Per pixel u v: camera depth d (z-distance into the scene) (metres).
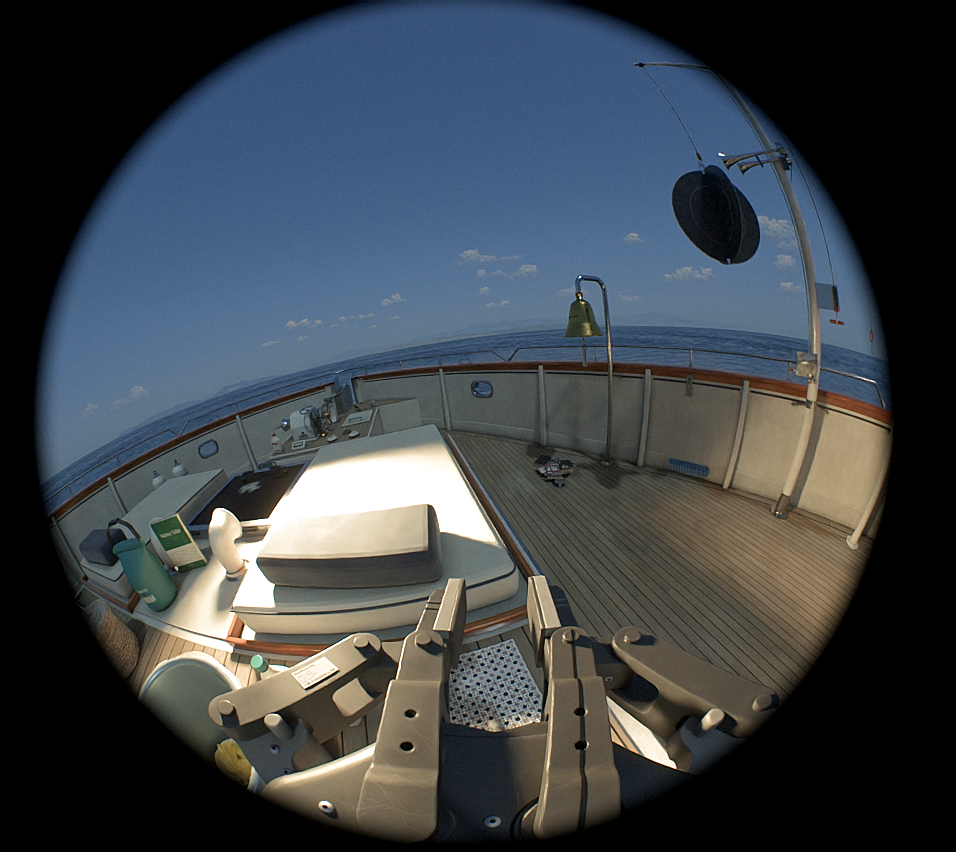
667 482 1.615
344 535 0.510
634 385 1.842
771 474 0.955
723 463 1.325
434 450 1.166
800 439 0.661
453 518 0.691
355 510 0.771
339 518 0.574
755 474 1.082
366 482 0.948
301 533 0.515
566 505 1.691
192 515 0.804
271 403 3.204
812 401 0.550
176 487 0.974
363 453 1.238
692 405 1.483
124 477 1.097
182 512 0.771
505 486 2.068
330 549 0.465
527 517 1.654
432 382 3.480
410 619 0.455
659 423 1.745
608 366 1.847
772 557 0.595
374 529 0.528
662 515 1.321
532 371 2.543
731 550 0.824
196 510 0.888
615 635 0.050
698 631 0.546
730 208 0.509
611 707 0.210
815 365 0.491
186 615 0.333
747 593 0.542
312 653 0.361
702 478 1.495
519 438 2.911
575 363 2.173
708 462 1.437
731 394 1.197
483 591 0.478
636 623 0.740
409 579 0.457
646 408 1.779
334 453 1.285
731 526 0.970
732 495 1.193
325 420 2.629
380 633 0.452
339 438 2.412
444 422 3.587
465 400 3.266
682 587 0.800
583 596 0.979
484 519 0.672
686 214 0.765
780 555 0.561
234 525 0.622
